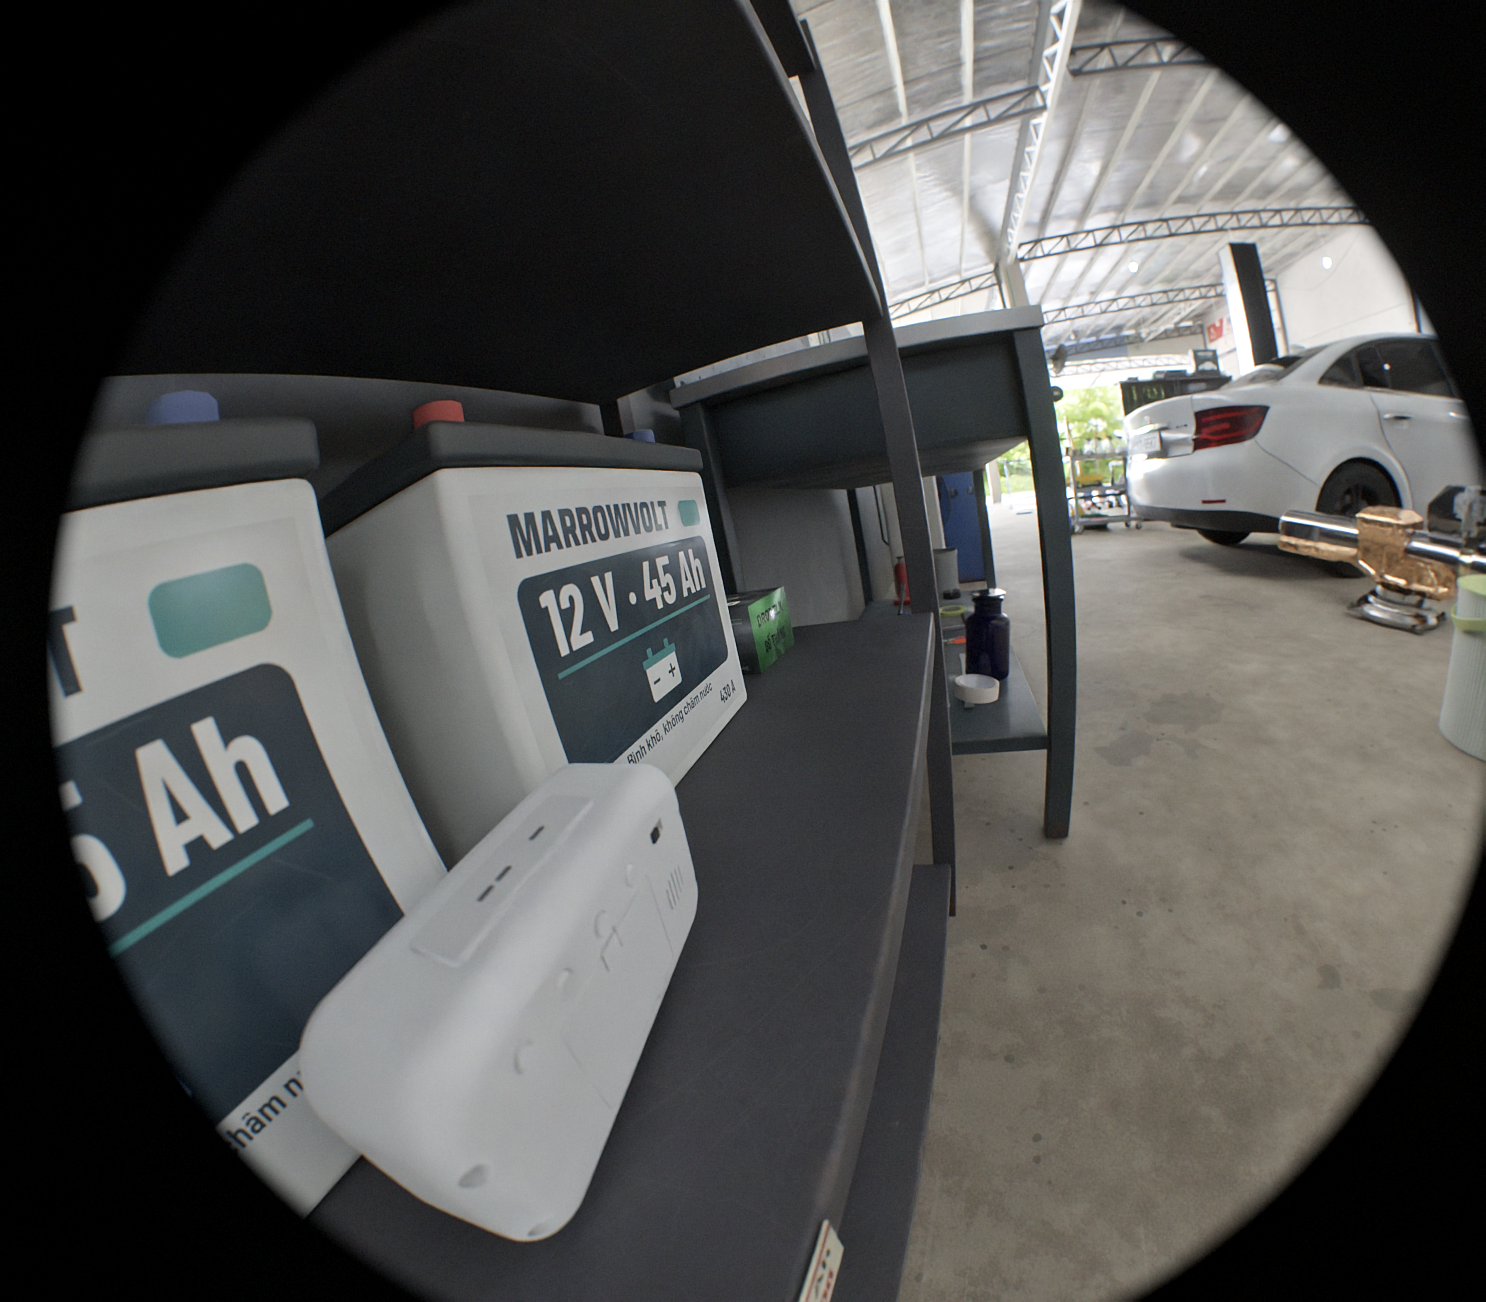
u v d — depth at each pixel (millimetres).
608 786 142
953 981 599
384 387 362
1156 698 1204
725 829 236
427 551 157
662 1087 109
